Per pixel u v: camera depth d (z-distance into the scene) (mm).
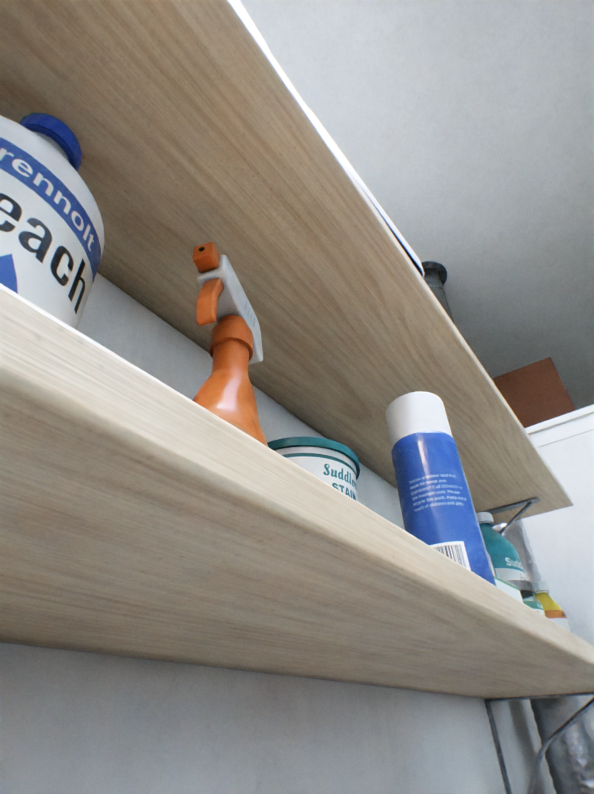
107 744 324
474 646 351
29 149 244
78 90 356
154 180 414
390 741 593
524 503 1007
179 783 354
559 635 380
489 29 1164
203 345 589
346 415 724
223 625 266
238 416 273
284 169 409
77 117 371
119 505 129
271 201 433
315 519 150
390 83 1256
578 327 2031
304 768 460
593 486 1256
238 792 392
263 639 306
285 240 467
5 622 247
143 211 438
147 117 372
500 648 362
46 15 319
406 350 605
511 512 1057
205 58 341
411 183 1485
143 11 318
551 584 1216
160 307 536
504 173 1465
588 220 1606
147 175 411
